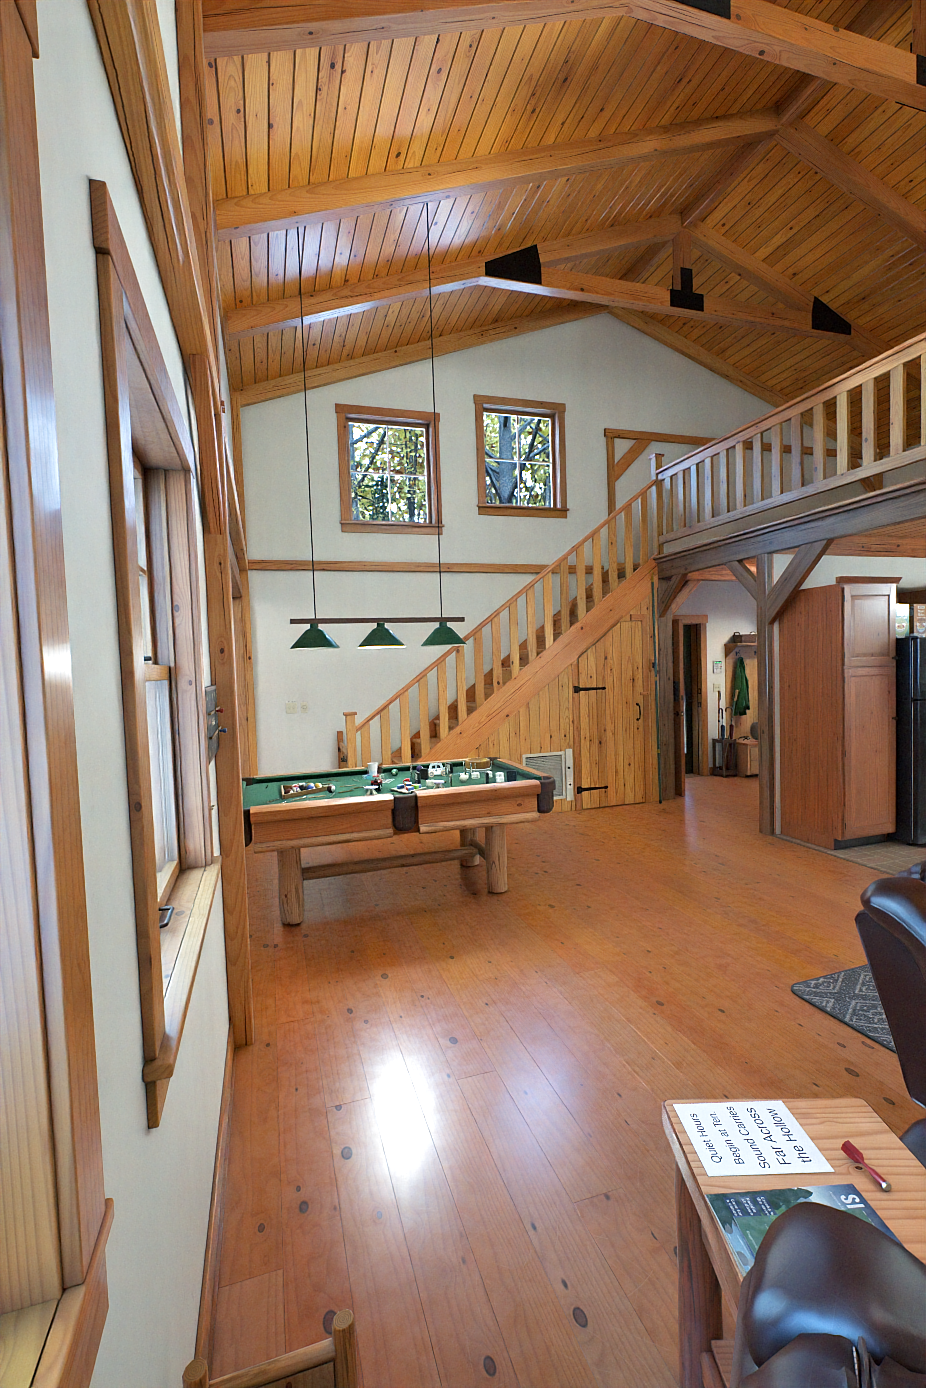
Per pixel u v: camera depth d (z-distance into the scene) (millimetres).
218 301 4642
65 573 724
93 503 862
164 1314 1066
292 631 6617
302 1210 1822
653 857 4945
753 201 5862
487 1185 1887
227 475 3298
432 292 5520
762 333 7417
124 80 1093
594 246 5880
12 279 561
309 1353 1096
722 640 8280
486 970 3212
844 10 4206
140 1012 996
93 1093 667
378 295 5291
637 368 7752
